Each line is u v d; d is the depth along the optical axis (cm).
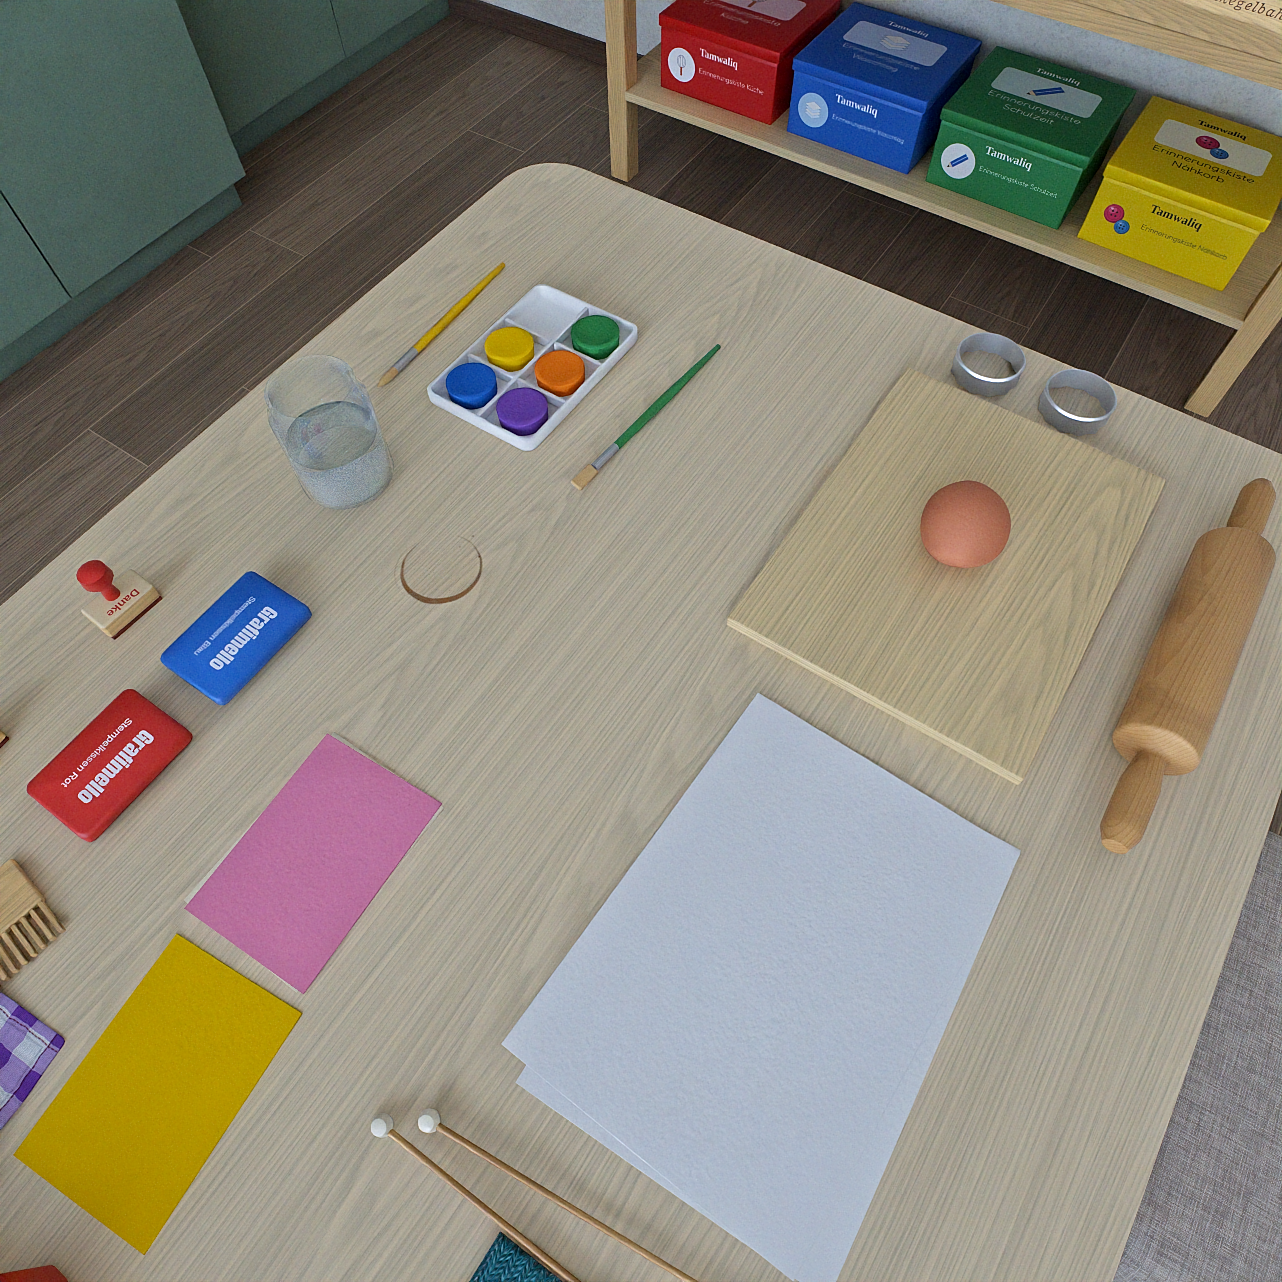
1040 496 74.4
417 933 58.9
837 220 209.8
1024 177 169.4
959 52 177.6
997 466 76.0
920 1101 53.6
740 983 56.9
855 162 184.7
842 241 206.0
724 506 75.8
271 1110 53.8
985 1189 51.3
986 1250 49.8
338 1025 56.1
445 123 231.5
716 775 63.8
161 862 61.4
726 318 87.1
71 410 183.4
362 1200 51.4
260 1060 55.1
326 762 64.7
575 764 64.6
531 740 65.5
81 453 177.6
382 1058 55.2
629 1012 56.1
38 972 57.9
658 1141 52.6
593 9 233.7
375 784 63.8
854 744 65.0
